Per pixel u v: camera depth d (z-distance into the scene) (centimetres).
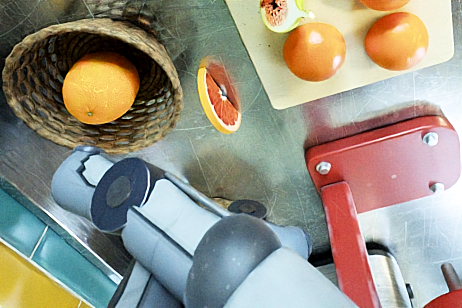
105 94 33.2
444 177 51.6
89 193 8.7
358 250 41.6
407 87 45.1
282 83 40.9
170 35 38.8
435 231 63.0
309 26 36.5
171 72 34.1
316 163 47.9
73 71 34.0
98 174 9.2
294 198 55.2
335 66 36.0
